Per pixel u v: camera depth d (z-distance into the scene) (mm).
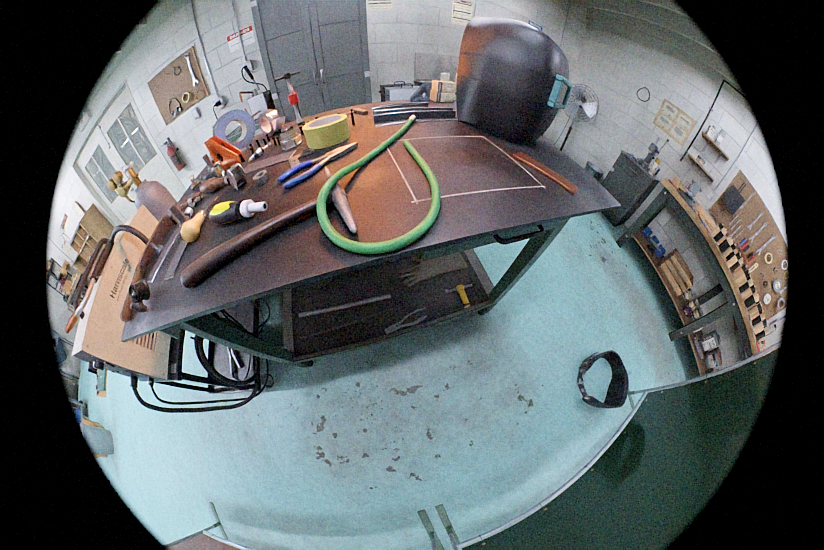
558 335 977
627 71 676
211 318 325
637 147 1114
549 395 795
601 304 1081
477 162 309
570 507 267
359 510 478
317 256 192
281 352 626
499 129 379
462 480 589
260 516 316
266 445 595
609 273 1235
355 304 828
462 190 258
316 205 216
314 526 373
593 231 1506
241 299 162
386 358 919
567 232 1456
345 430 713
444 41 1086
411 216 225
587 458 545
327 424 719
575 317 1035
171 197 381
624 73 729
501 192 262
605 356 836
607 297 1111
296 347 723
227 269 179
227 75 655
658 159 831
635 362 812
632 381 743
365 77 1010
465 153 327
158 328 123
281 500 427
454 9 784
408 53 1150
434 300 869
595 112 1426
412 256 992
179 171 982
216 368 648
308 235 208
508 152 350
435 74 1377
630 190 1220
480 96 335
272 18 368
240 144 393
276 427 664
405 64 1244
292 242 202
